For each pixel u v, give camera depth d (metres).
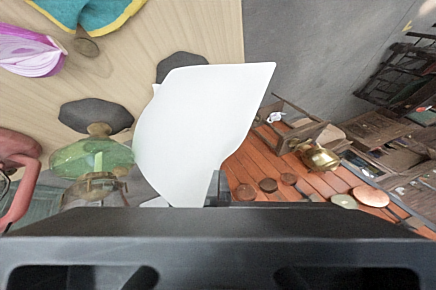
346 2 1.061
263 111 1.497
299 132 1.145
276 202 0.064
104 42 0.231
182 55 0.279
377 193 1.065
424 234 0.939
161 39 0.255
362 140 2.957
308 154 1.209
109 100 0.308
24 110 0.267
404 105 1.861
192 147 0.176
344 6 1.080
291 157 1.435
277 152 1.403
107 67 0.259
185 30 0.257
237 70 0.177
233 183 1.362
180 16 0.239
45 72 0.195
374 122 3.169
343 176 1.245
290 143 1.147
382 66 1.821
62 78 0.249
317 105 2.207
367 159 2.851
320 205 0.061
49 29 0.200
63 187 1.599
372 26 1.336
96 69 0.256
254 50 1.105
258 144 1.599
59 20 0.183
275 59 1.242
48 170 1.326
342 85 1.996
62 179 1.490
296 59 1.326
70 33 0.210
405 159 3.005
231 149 0.149
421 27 1.602
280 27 1.034
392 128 3.020
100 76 0.267
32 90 0.247
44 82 0.245
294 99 1.846
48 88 0.253
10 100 0.248
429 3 1.360
